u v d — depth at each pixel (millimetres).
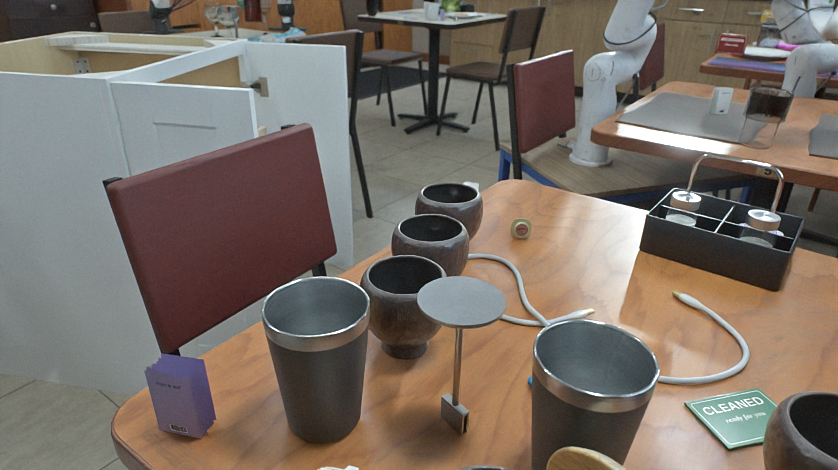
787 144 1231
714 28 4128
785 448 369
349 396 447
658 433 477
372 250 2344
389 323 516
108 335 1475
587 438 370
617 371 421
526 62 1605
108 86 1158
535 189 974
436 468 442
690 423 488
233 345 577
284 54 1682
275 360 428
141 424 479
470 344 583
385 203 2789
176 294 808
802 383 536
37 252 1396
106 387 1568
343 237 1920
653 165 1666
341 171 1813
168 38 1744
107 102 1171
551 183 1578
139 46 1722
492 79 3444
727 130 1316
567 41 4807
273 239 949
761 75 2039
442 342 586
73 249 1368
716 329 612
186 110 1148
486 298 428
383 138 3774
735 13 4019
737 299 667
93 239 1342
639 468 444
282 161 949
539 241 796
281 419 486
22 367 1603
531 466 439
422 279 587
